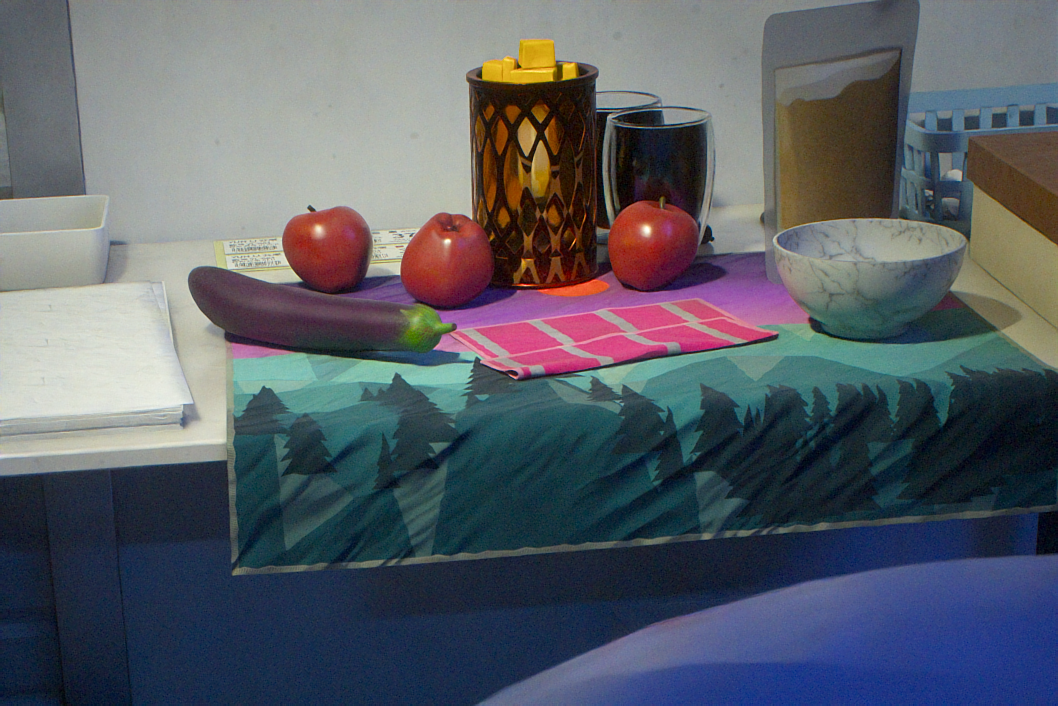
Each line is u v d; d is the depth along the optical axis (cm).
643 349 167.9
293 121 206.0
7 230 203.1
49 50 201.2
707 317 176.9
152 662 225.0
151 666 225.2
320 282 187.4
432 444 156.5
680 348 168.4
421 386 164.6
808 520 161.1
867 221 175.5
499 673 228.6
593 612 226.9
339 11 202.7
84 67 202.7
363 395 163.3
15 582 220.0
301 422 157.8
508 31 204.6
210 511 219.5
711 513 160.2
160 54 202.8
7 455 155.2
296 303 171.8
